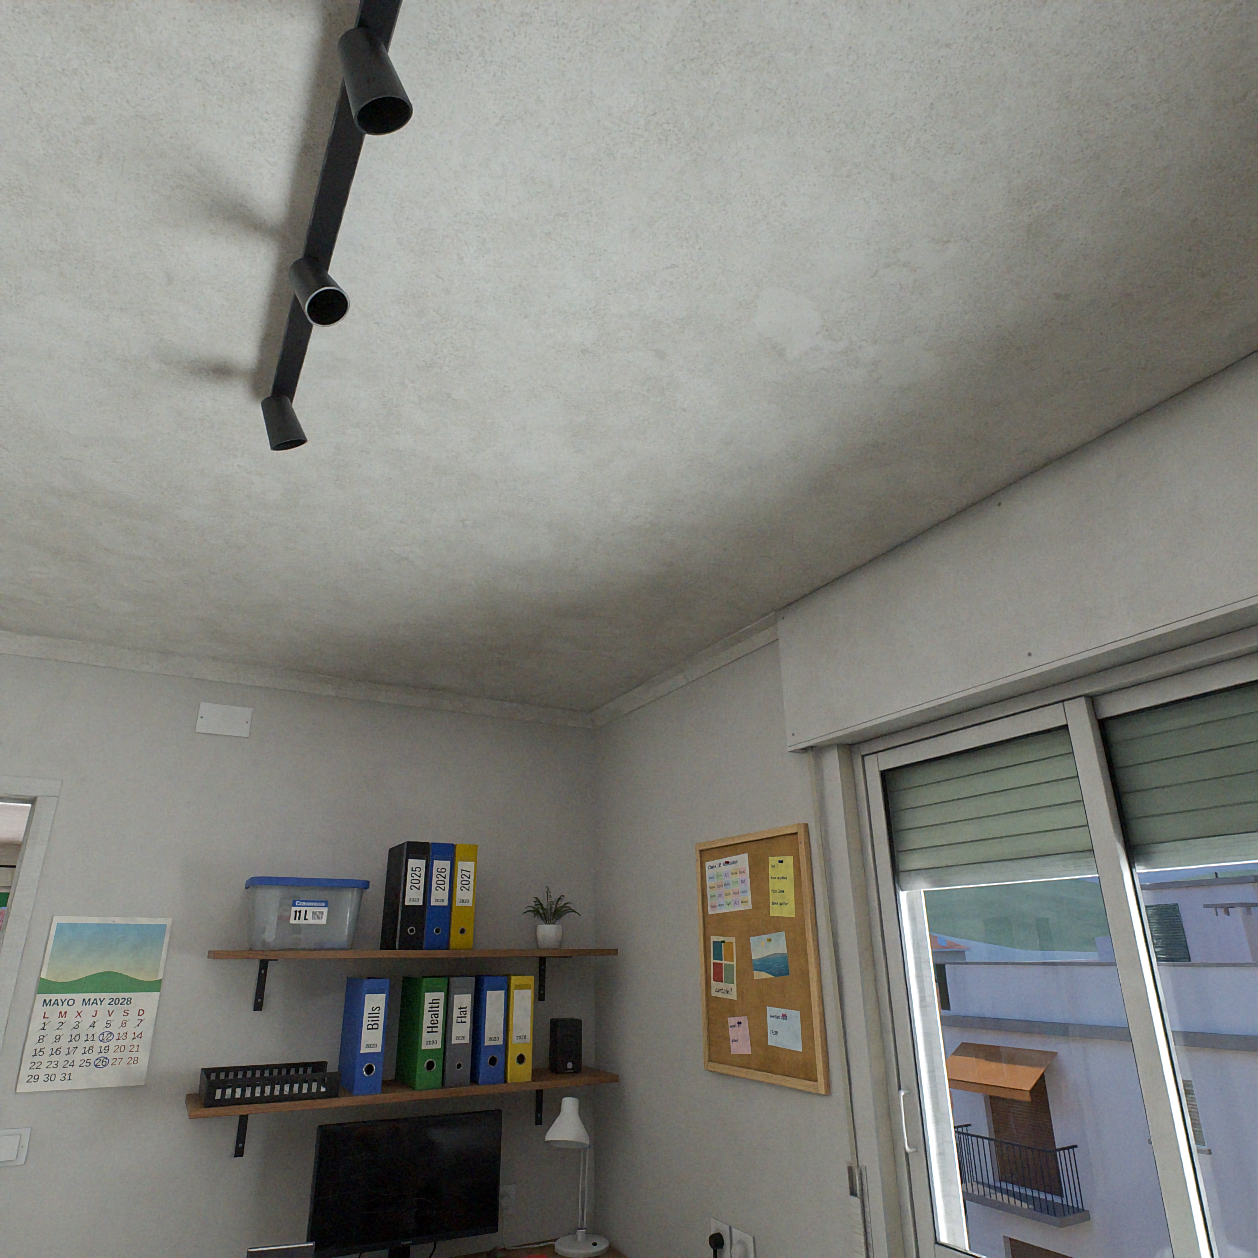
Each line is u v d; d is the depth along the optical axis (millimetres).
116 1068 2208
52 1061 2148
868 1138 1757
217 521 1777
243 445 1510
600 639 2479
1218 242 1082
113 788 2424
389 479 1625
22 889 2231
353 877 2667
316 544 1883
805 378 1346
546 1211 2616
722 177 990
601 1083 2566
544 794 3086
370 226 1053
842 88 886
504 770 3040
